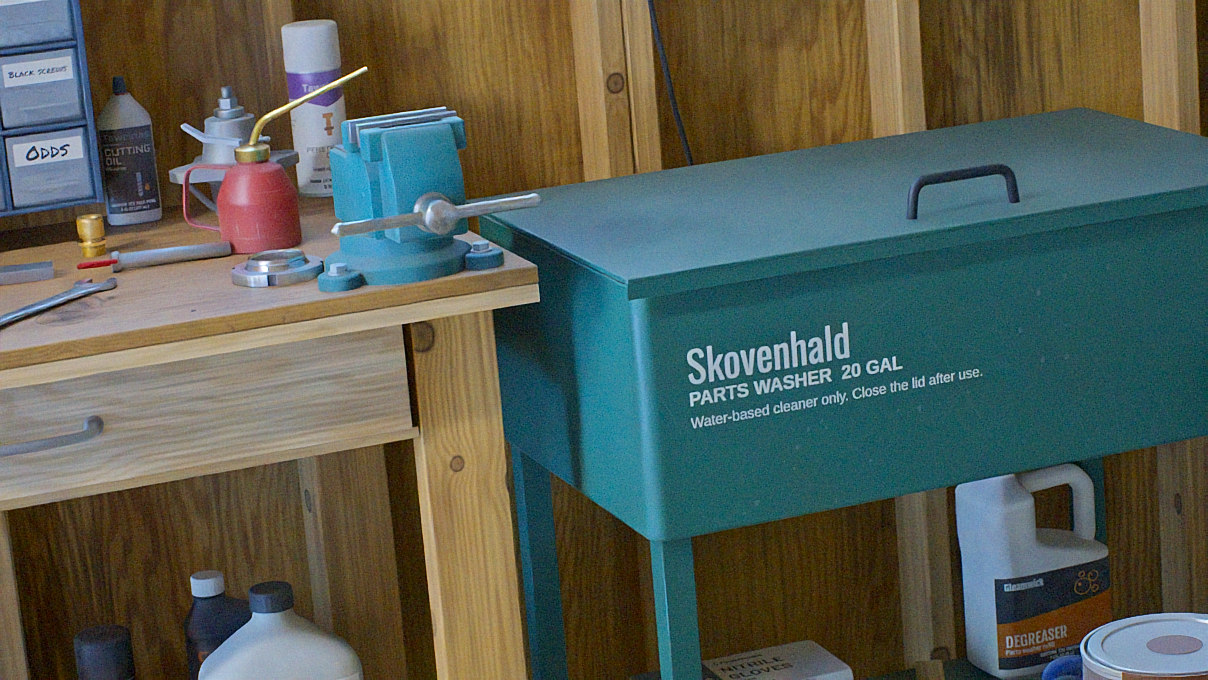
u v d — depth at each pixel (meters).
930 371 3.020
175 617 3.648
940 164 3.310
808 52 3.799
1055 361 3.070
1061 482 3.573
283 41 3.399
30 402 2.859
